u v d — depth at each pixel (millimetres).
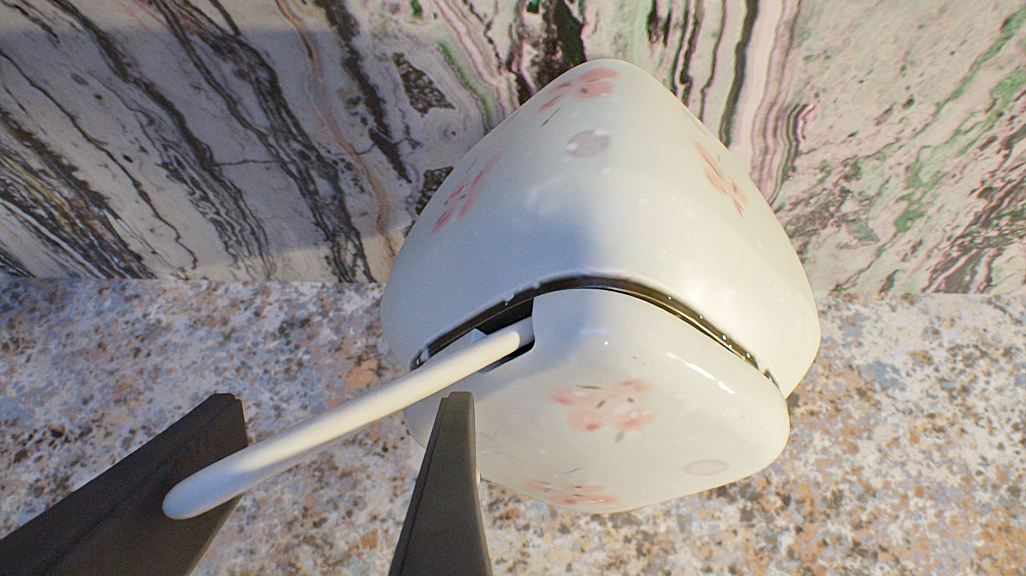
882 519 232
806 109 186
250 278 291
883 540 229
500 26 166
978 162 202
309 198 235
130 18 169
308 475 250
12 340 285
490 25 166
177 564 79
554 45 171
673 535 234
